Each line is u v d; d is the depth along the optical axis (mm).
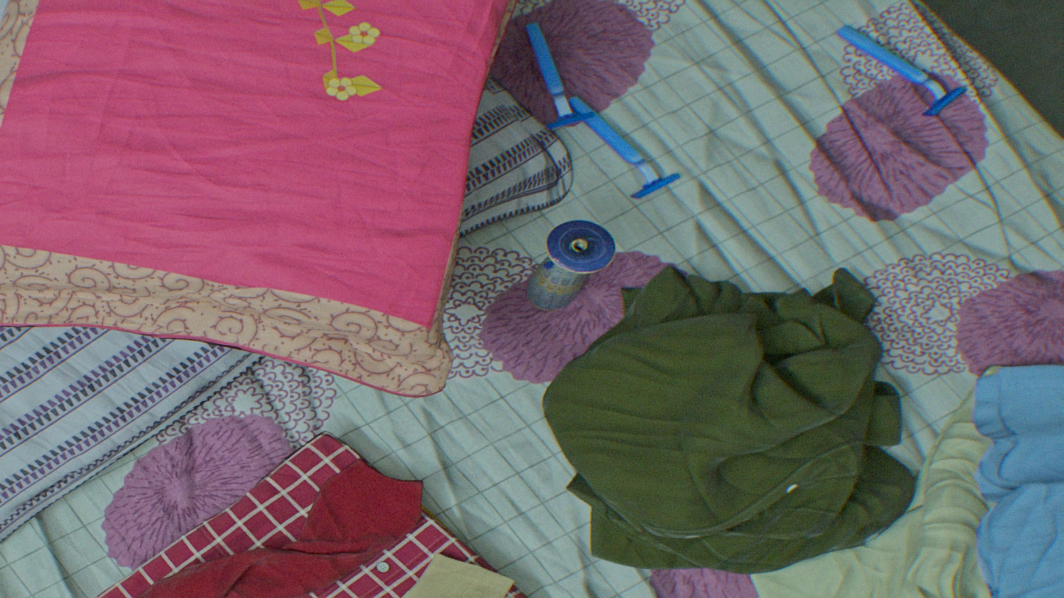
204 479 1331
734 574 1307
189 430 1341
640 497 1213
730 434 1189
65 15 1128
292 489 1287
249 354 1304
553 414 1275
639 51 1424
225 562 1237
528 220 1385
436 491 1326
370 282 1099
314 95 1123
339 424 1340
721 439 1191
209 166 1109
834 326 1291
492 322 1363
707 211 1387
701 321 1248
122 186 1110
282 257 1100
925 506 1280
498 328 1362
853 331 1285
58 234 1111
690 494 1201
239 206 1102
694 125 1409
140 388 1271
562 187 1383
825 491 1235
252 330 1128
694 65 1420
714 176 1393
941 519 1262
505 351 1357
